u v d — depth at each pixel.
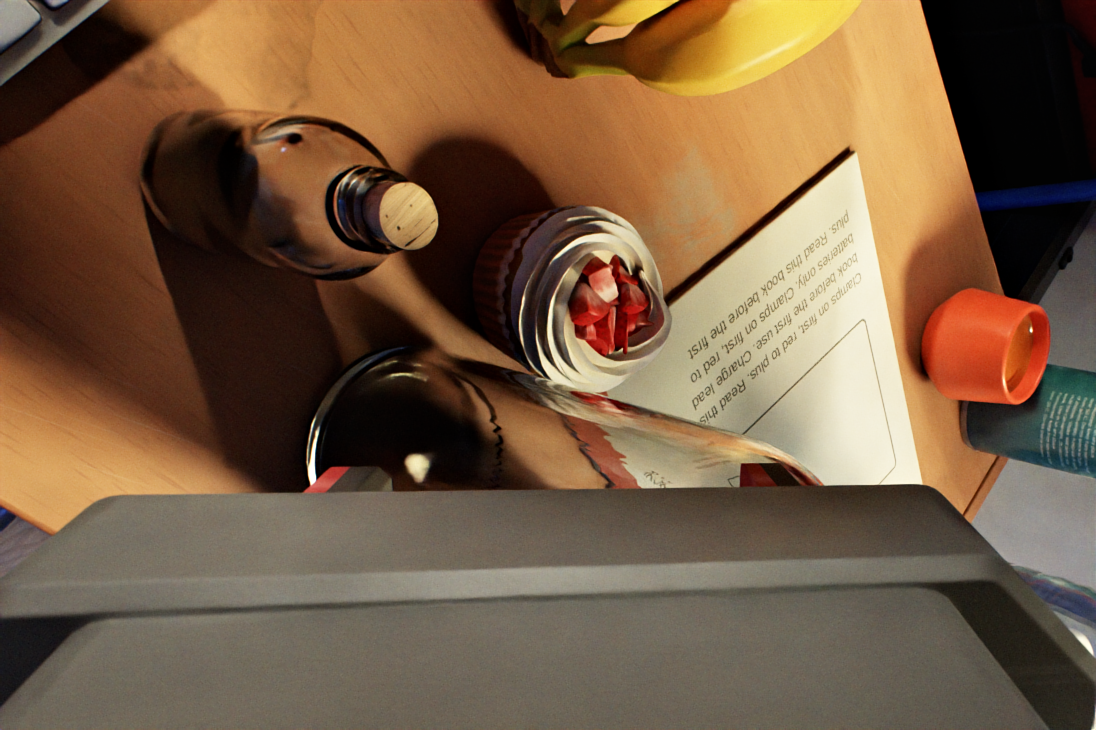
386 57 0.335
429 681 0.082
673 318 0.456
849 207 0.532
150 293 0.302
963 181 0.616
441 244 0.366
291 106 0.317
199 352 0.315
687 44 0.340
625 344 0.379
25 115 0.271
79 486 0.301
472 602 0.095
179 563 0.094
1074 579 0.967
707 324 0.474
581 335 0.363
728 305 0.481
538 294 0.354
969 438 0.697
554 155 0.392
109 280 0.293
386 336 0.359
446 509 0.109
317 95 0.322
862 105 0.525
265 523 0.103
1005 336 0.585
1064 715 0.113
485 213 0.376
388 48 0.335
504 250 0.364
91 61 0.278
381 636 0.088
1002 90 1.258
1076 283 1.180
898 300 0.597
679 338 0.462
